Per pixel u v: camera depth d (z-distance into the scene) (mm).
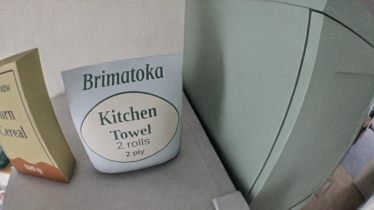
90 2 503
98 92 267
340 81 211
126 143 301
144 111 290
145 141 314
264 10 221
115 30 592
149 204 296
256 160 291
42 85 240
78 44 570
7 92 174
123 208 281
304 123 212
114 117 275
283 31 195
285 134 220
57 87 622
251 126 302
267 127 258
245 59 296
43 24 470
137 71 294
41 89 237
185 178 355
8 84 169
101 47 608
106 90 272
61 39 533
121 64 279
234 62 335
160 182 343
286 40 194
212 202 306
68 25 517
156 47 674
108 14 552
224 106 401
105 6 532
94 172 343
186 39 632
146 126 299
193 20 531
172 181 347
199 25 487
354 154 2447
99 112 267
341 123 301
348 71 194
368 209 647
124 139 296
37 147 240
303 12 153
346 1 108
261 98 267
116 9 551
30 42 479
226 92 384
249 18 261
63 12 482
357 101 289
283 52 204
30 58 196
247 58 290
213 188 335
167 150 356
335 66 175
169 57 306
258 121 280
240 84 324
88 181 320
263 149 270
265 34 232
